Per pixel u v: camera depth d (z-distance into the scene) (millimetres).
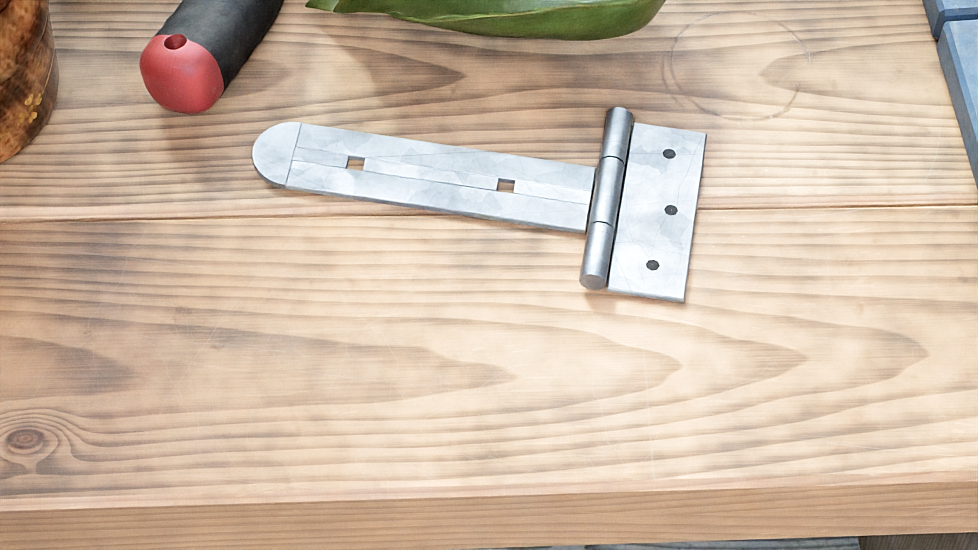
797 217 900
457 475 829
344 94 915
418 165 895
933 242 899
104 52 916
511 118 915
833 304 880
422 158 897
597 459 837
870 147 922
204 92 884
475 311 866
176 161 892
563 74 929
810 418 853
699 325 870
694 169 905
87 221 876
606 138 902
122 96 906
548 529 854
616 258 880
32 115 874
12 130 868
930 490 852
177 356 845
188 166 891
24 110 866
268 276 867
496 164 898
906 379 865
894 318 879
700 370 860
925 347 873
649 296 874
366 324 859
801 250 892
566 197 893
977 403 862
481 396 847
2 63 835
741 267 886
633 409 849
